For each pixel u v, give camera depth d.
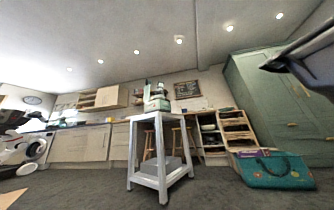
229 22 1.416
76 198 0.787
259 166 0.754
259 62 1.490
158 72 2.454
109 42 1.565
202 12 1.159
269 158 0.759
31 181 1.214
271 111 1.223
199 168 1.181
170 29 1.445
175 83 2.349
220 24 1.433
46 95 2.977
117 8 1.156
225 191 0.720
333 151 0.980
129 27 1.371
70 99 3.021
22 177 1.387
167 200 0.644
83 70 2.156
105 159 1.454
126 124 1.611
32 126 2.598
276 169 0.731
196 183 0.859
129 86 2.672
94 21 1.266
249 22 1.439
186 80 2.336
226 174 0.976
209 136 1.719
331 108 1.104
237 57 1.596
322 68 0.455
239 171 0.881
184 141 1.077
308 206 0.537
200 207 0.592
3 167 1.456
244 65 1.527
